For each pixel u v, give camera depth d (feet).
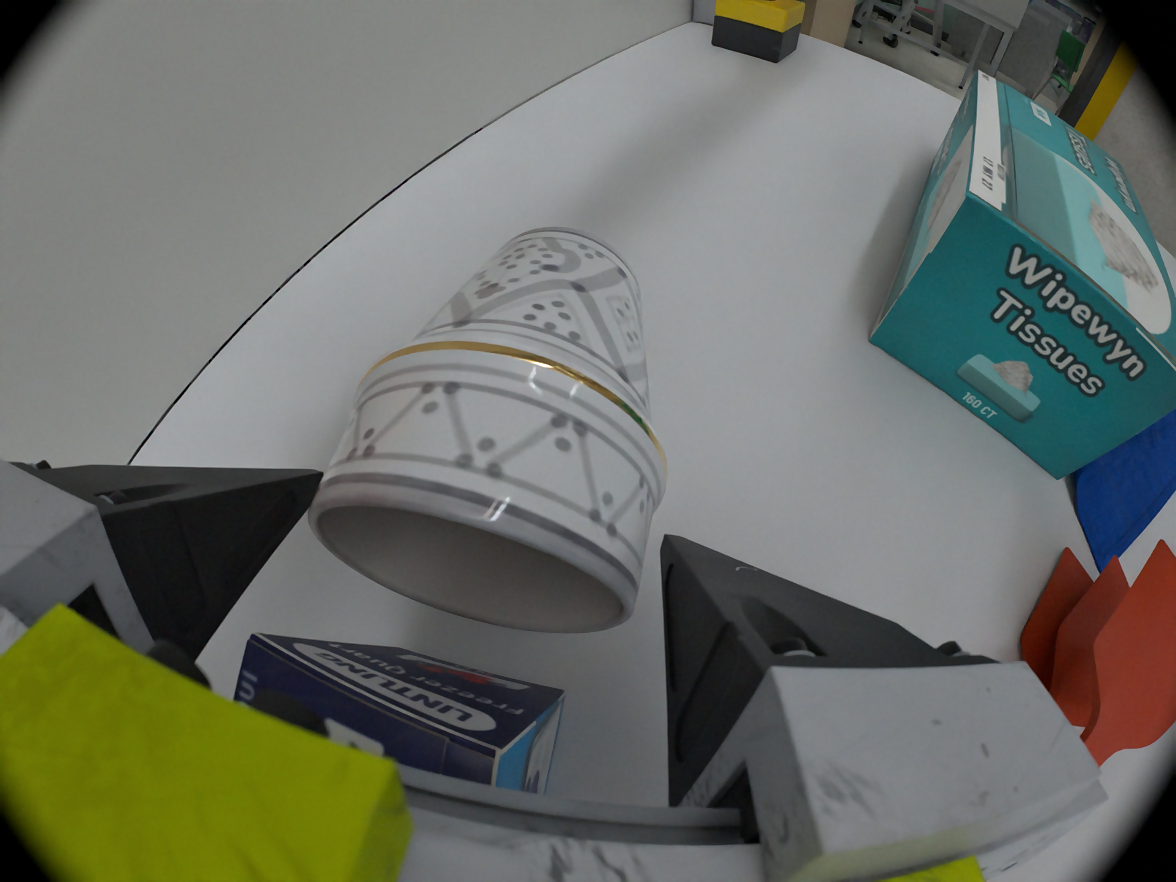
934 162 0.748
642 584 0.476
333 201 0.709
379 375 0.305
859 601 0.448
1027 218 0.323
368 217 0.774
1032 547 0.445
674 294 0.640
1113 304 0.279
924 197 0.674
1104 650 0.262
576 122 0.875
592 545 0.259
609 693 0.431
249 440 0.582
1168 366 0.251
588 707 0.426
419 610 0.476
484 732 0.254
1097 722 0.232
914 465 0.509
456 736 0.238
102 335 0.460
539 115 0.900
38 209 0.293
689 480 0.522
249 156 0.527
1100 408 0.357
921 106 0.966
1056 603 0.397
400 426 0.263
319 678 0.237
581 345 0.326
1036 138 0.424
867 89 0.990
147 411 0.583
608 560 0.267
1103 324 0.301
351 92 0.600
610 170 0.783
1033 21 5.169
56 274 0.356
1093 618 0.342
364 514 0.388
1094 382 0.347
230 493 0.241
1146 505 0.433
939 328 0.484
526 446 0.260
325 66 0.531
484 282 0.375
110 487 0.179
